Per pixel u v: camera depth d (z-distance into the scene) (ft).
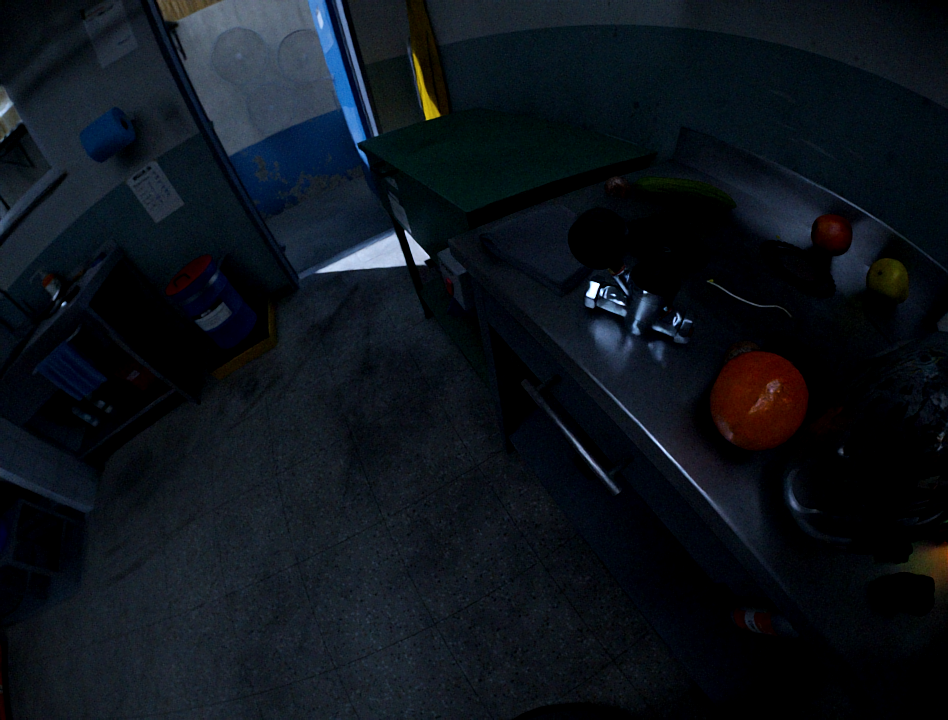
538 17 2.014
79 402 3.885
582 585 2.567
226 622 2.370
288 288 6.214
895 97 0.502
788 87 0.958
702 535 0.756
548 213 1.362
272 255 5.561
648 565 2.151
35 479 2.195
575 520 2.520
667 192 1.436
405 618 2.521
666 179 1.414
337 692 1.980
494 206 1.525
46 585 1.951
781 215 1.341
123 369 3.633
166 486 3.583
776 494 0.559
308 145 8.915
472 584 2.713
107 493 3.453
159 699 1.467
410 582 2.767
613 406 0.830
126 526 3.075
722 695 1.269
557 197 1.576
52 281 2.643
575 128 2.322
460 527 3.113
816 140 0.990
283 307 6.042
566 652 2.164
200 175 3.819
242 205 4.601
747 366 0.574
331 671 2.129
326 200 9.724
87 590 2.198
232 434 4.153
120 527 3.050
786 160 1.209
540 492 3.257
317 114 8.368
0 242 1.698
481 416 3.956
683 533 0.854
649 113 1.848
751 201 1.451
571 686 1.935
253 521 3.251
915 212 0.664
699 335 0.902
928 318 0.725
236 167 7.953
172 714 1.386
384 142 2.742
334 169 10.013
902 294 0.716
